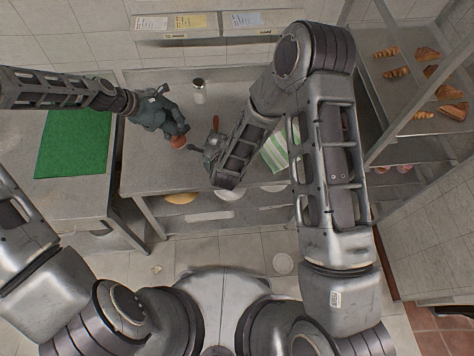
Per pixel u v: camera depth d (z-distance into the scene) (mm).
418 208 1585
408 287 1714
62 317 427
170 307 571
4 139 1326
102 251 1791
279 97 543
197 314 634
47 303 420
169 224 1918
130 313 461
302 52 445
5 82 586
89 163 1274
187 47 1339
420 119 1075
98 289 461
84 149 1306
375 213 2015
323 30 449
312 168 466
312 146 444
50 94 695
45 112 1401
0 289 420
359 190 472
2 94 585
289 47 465
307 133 472
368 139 1295
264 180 1259
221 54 1390
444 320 1836
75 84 764
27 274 417
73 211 1177
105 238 1828
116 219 1344
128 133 1356
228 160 776
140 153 1308
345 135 1571
